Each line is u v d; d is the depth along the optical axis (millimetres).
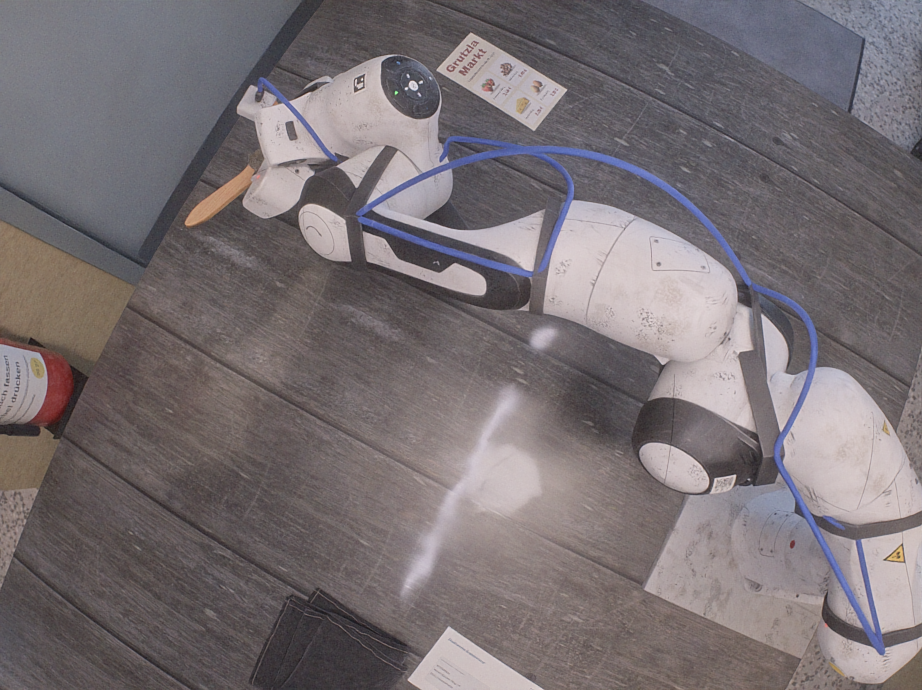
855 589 491
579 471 891
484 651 846
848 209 960
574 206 512
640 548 873
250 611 856
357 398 907
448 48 1002
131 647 842
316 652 815
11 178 932
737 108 988
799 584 697
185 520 877
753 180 966
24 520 1577
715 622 853
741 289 526
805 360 917
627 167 439
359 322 926
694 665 843
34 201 986
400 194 572
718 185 964
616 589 863
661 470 491
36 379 905
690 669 842
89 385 909
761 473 467
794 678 1512
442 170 468
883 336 924
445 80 992
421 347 920
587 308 499
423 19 1013
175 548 869
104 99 1073
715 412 470
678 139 976
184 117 1365
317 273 938
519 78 990
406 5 1018
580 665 845
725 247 484
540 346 920
